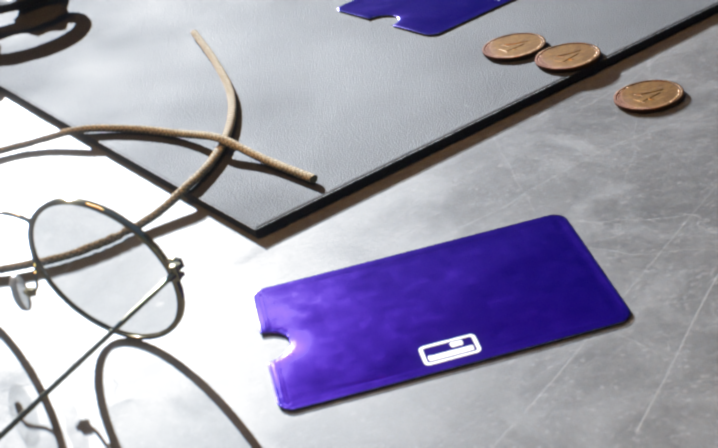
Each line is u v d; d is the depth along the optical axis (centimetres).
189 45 59.1
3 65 60.7
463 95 50.3
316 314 39.3
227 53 57.6
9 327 41.4
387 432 34.3
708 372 34.4
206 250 43.8
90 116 54.0
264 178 46.9
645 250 39.9
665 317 36.8
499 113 48.8
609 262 39.6
